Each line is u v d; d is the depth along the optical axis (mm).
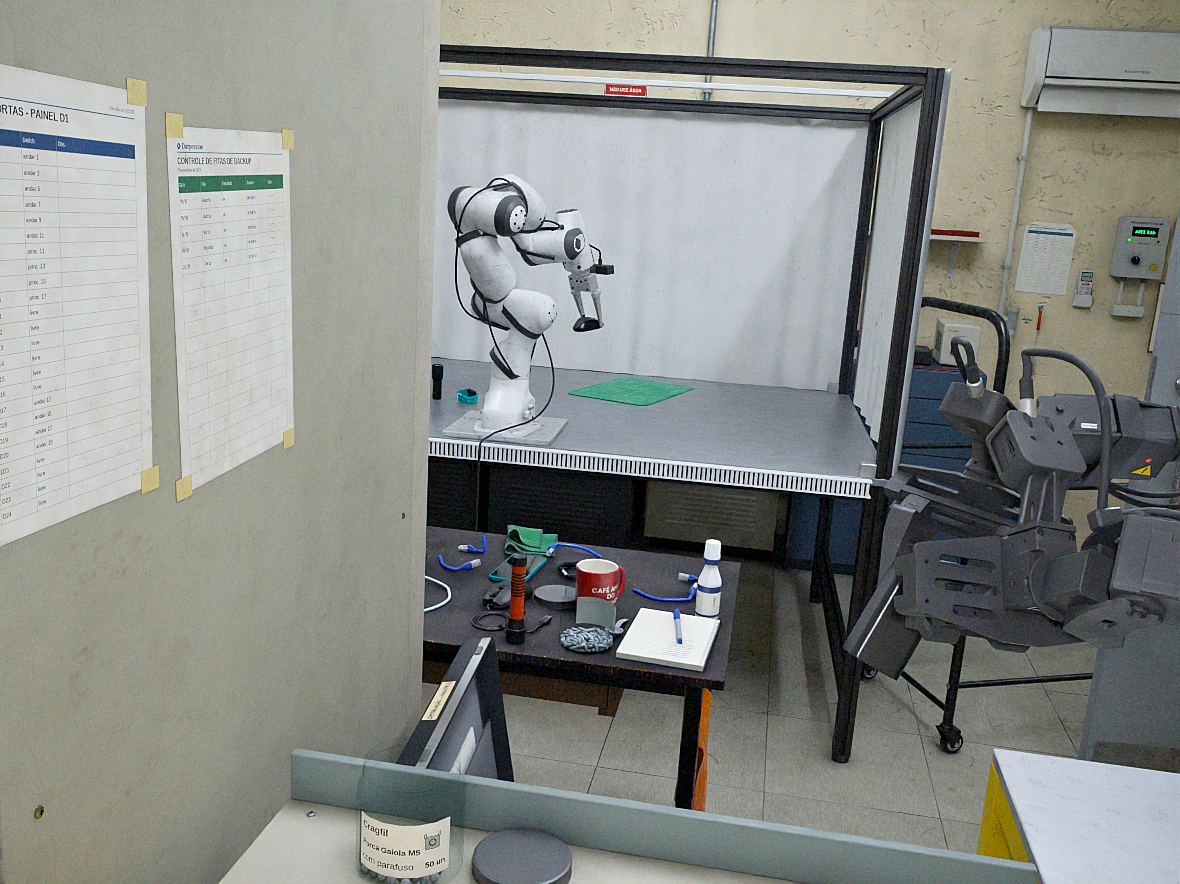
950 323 4378
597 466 2884
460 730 1525
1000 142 4507
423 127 1394
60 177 710
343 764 1033
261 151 974
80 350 749
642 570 2249
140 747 877
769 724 3208
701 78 4665
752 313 4055
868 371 3597
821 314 4021
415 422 1482
